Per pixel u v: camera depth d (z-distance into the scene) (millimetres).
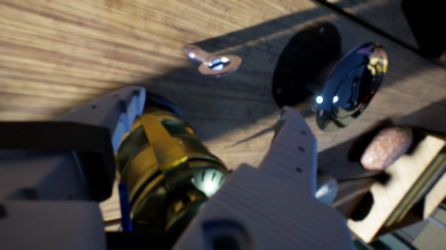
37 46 118
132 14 130
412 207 650
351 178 406
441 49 303
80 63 129
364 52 195
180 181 80
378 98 316
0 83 118
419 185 485
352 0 208
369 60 203
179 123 132
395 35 266
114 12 126
